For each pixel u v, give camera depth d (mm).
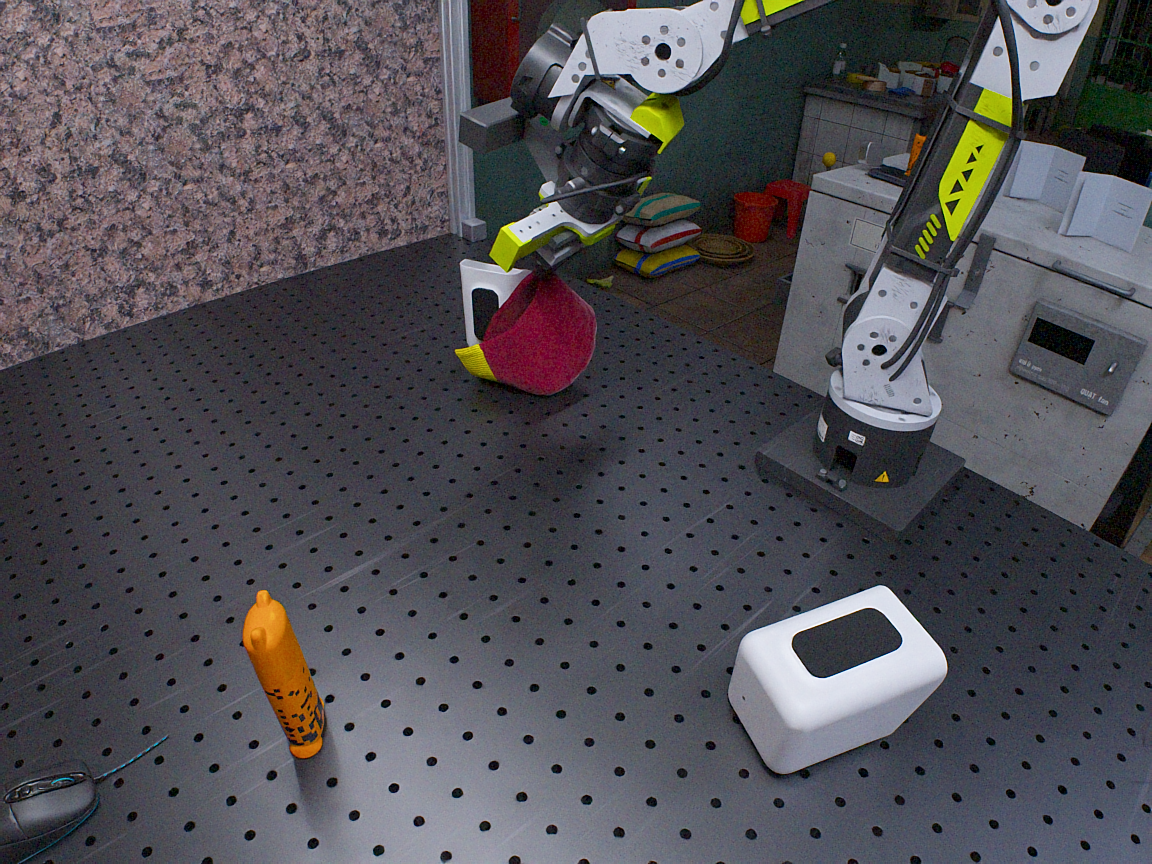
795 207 3685
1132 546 1402
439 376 716
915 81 3466
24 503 529
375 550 511
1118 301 1275
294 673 342
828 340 1852
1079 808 354
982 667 439
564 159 535
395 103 904
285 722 355
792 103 3685
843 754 388
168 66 690
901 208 492
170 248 788
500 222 2726
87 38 620
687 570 507
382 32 842
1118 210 1376
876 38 3965
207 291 845
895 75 3606
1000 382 1534
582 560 512
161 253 782
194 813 340
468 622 461
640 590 490
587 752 387
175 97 712
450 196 1029
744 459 619
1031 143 1589
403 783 366
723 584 497
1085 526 1494
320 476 578
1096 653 446
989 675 433
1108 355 1304
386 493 571
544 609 473
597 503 571
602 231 582
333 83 832
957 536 544
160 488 555
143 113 696
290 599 468
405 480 578
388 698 410
